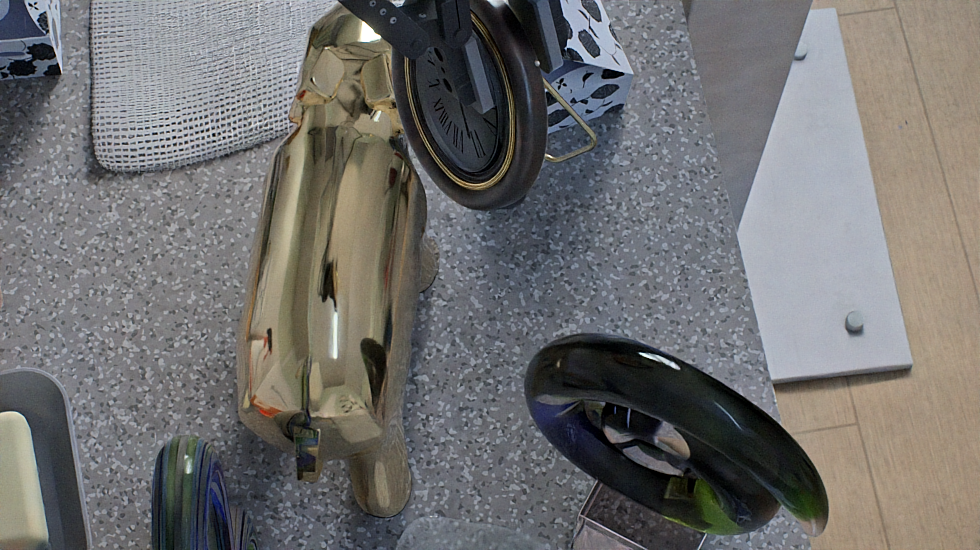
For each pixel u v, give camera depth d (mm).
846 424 2102
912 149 2221
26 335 1158
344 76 1041
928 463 2088
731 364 1160
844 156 2201
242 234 1184
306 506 1124
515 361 1158
